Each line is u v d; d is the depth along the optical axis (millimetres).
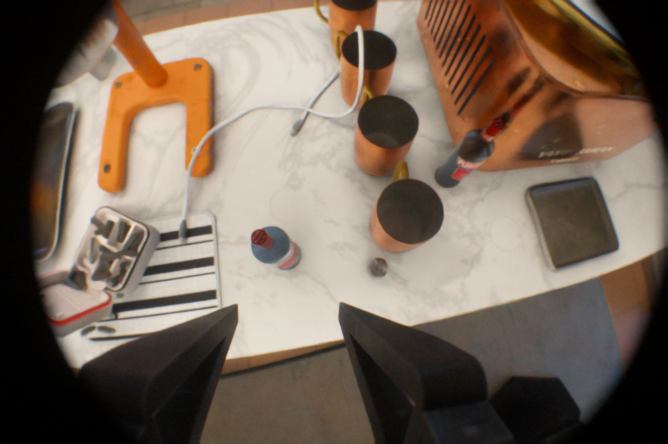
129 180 412
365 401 101
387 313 379
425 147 451
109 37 241
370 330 98
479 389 67
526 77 257
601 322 434
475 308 386
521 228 421
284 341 363
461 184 436
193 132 415
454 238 412
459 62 371
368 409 98
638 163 470
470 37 334
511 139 329
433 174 438
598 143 357
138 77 441
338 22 429
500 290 394
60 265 369
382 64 445
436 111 471
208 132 413
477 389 67
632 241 425
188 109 426
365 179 431
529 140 323
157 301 364
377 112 399
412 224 410
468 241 412
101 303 309
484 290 393
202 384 91
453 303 386
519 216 426
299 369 399
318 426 378
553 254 408
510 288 395
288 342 363
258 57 486
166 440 72
